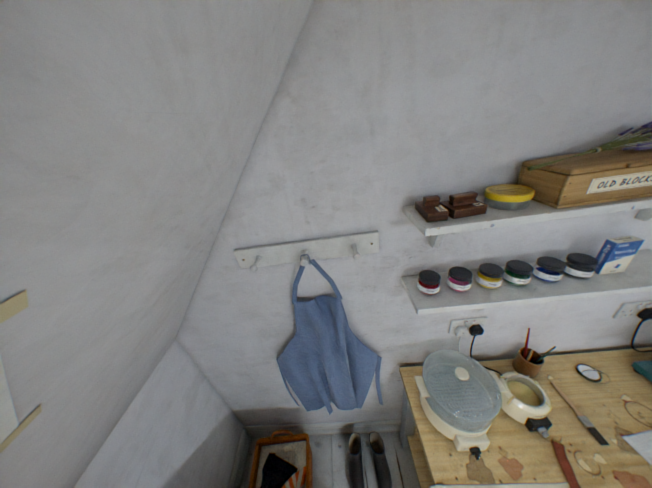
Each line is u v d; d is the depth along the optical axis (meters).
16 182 0.118
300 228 0.684
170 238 0.359
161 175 0.245
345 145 0.560
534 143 0.546
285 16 0.340
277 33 0.345
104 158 0.164
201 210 0.434
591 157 0.491
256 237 0.704
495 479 0.656
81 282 0.208
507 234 0.677
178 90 0.202
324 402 1.086
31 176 0.123
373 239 0.677
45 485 0.371
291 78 0.492
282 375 1.042
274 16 0.305
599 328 0.883
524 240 0.686
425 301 0.652
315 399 1.136
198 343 0.992
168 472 0.843
